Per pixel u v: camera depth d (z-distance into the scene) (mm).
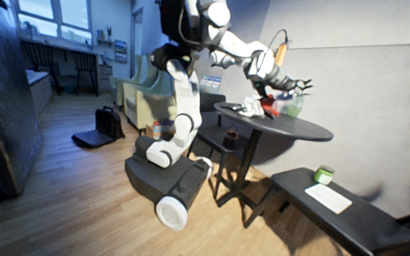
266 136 1253
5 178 754
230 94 1515
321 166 752
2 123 716
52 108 2263
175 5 640
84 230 733
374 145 787
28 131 1018
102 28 3587
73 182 1001
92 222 776
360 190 844
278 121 761
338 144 900
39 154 1214
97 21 3479
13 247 627
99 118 1761
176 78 768
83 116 2161
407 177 715
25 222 724
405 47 687
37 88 1747
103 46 3734
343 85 859
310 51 966
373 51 762
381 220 576
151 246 715
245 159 1002
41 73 2260
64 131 1646
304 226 970
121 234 744
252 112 766
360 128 822
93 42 3578
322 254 815
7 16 901
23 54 2949
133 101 1857
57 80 3146
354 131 841
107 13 3541
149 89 2262
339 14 842
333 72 888
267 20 1155
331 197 662
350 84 837
